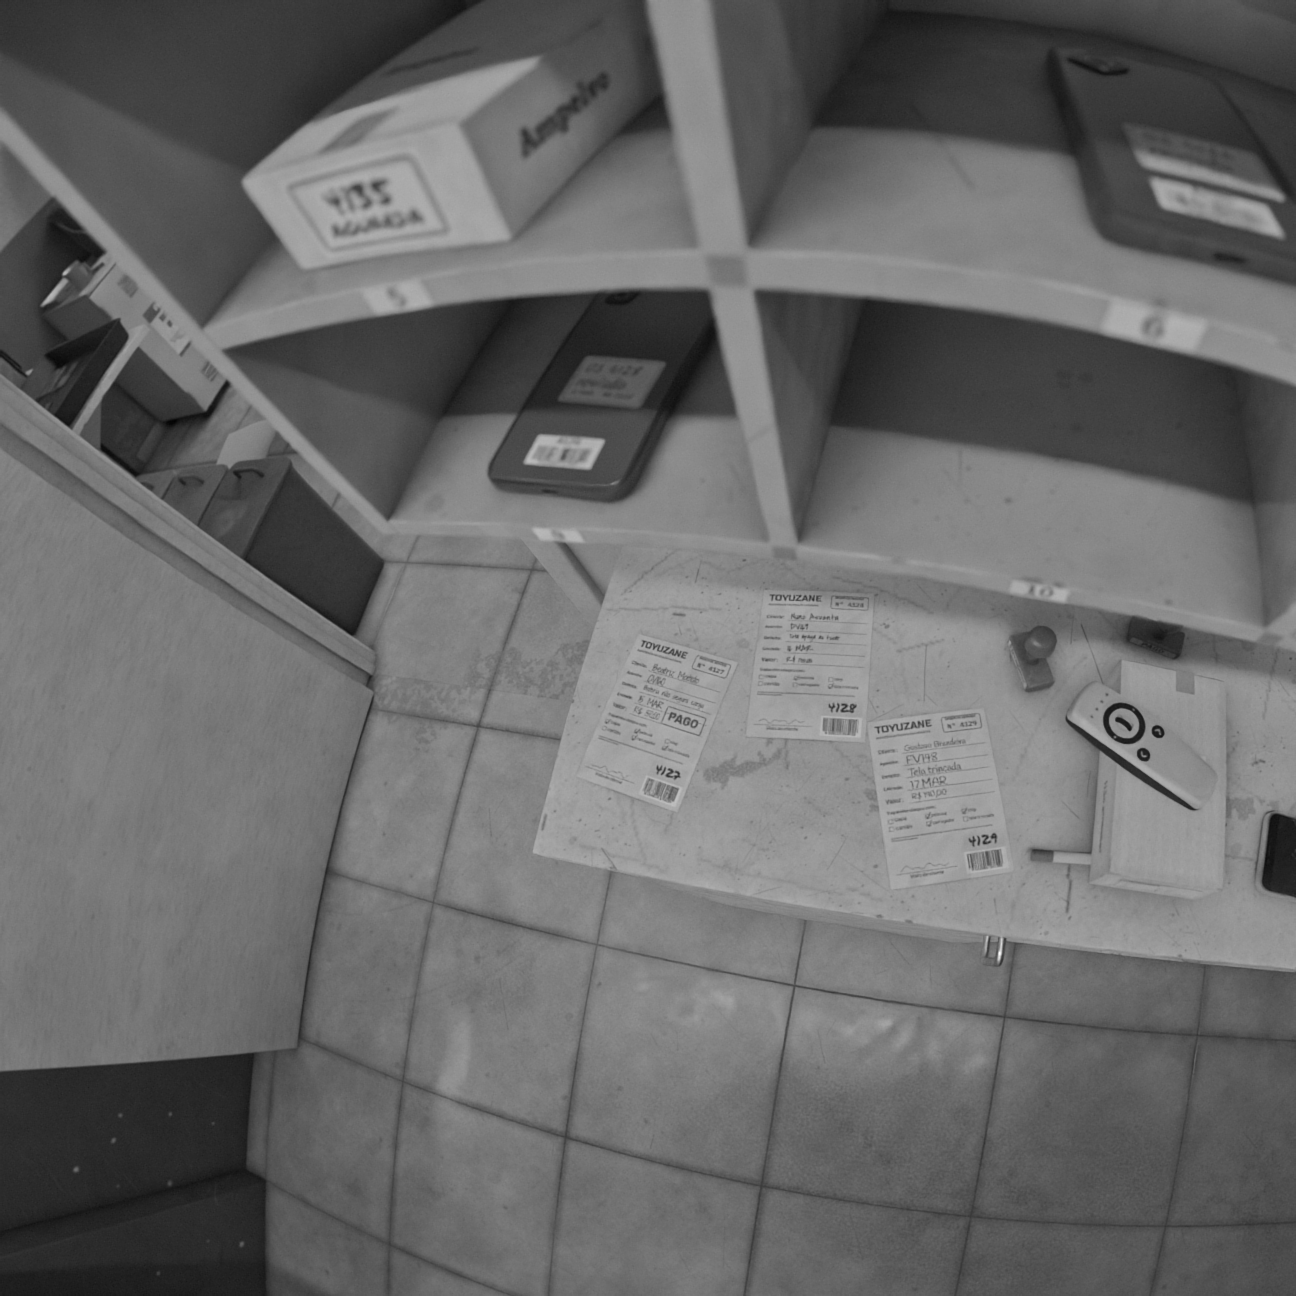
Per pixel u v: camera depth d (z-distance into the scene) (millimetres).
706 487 276
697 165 112
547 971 1396
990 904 561
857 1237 1263
